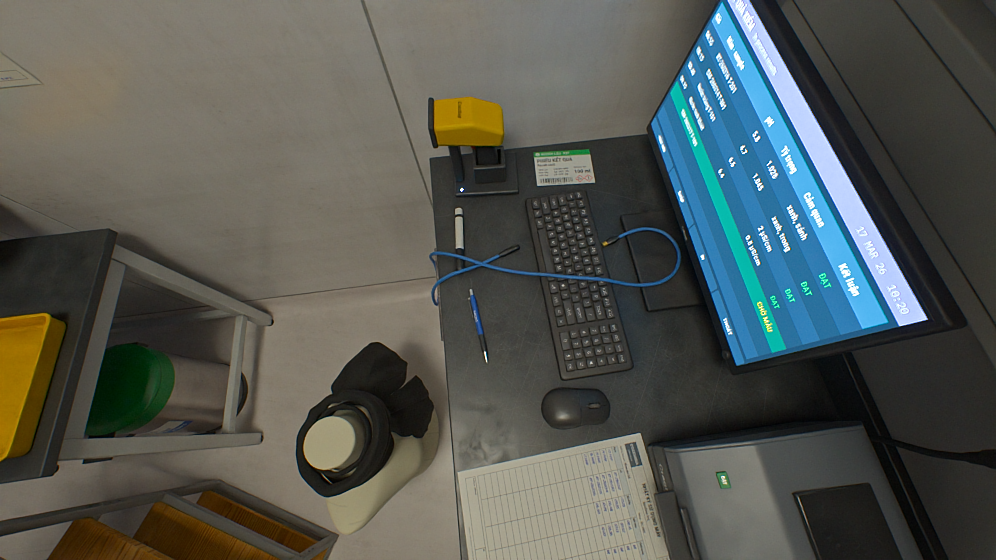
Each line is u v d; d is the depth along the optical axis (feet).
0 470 2.372
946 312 0.959
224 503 4.239
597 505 1.857
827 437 1.484
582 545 1.796
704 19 2.158
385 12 1.882
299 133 2.514
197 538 3.588
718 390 2.059
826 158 1.209
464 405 2.026
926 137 1.365
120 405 3.470
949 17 1.267
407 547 4.271
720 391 2.057
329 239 3.826
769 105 1.401
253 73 2.082
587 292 2.187
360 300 5.307
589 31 2.128
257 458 4.595
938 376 1.580
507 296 2.251
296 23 1.872
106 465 4.561
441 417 4.774
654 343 2.151
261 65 2.046
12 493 4.450
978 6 1.287
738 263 1.641
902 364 1.715
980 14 1.272
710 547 1.468
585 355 2.060
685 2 2.049
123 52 1.885
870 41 1.509
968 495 1.529
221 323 5.201
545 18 2.024
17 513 4.376
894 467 1.749
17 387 2.542
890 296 1.068
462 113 2.010
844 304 1.200
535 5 1.953
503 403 2.030
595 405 1.914
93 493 4.453
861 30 1.538
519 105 2.554
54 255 2.911
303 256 4.079
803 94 1.266
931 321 0.981
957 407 1.528
